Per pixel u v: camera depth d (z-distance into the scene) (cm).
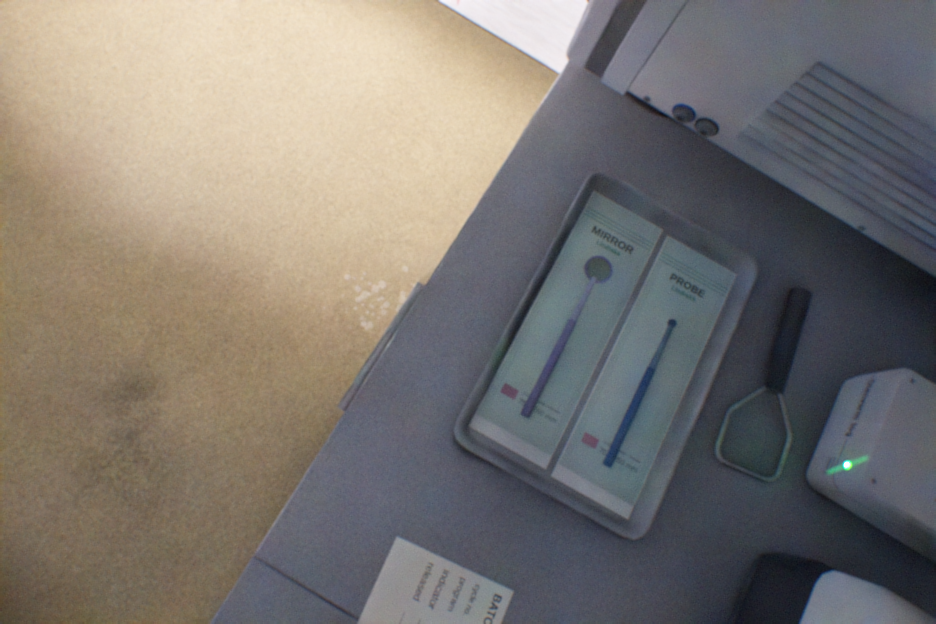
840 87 48.8
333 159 155.9
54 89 151.1
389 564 52.1
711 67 54.0
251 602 50.3
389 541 52.5
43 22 154.4
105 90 152.6
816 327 61.6
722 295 60.6
